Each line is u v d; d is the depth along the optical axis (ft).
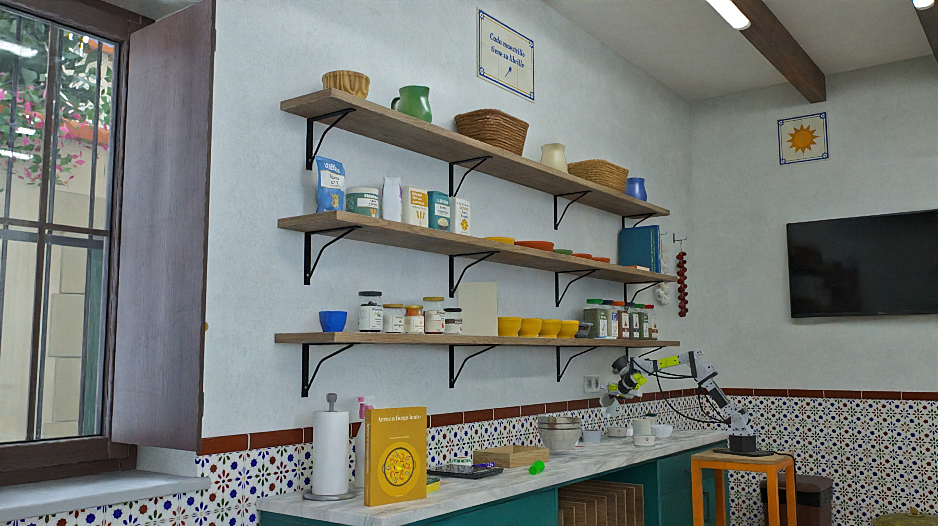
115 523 6.235
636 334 13.107
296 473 7.734
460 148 9.432
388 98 9.277
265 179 7.719
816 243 15.314
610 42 14.032
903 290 14.369
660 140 15.871
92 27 7.261
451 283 9.964
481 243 9.152
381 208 9.040
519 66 11.650
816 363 15.353
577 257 10.994
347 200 8.168
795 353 15.596
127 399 6.952
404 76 9.543
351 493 7.324
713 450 10.945
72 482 6.625
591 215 13.217
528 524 8.261
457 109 10.369
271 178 7.780
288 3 8.126
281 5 8.048
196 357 6.372
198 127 6.647
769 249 16.070
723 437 12.964
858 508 14.679
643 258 13.504
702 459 10.569
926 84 14.681
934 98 14.583
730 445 10.807
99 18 7.318
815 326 15.425
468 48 10.674
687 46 14.234
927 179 14.530
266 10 7.884
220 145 7.323
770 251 16.055
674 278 13.775
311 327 8.058
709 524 12.380
